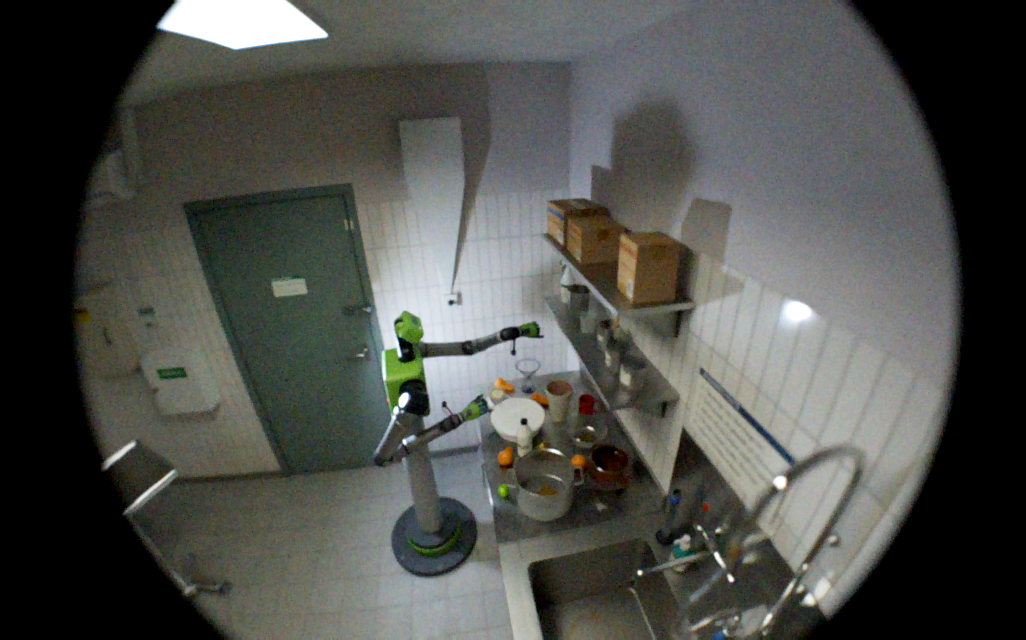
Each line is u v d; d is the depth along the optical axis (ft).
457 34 4.357
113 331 6.582
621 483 5.213
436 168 6.746
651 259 3.798
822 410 2.535
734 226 3.290
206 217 6.629
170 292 6.995
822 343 2.508
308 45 4.137
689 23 3.431
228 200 6.556
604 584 5.054
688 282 4.086
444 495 8.746
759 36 2.650
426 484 6.869
